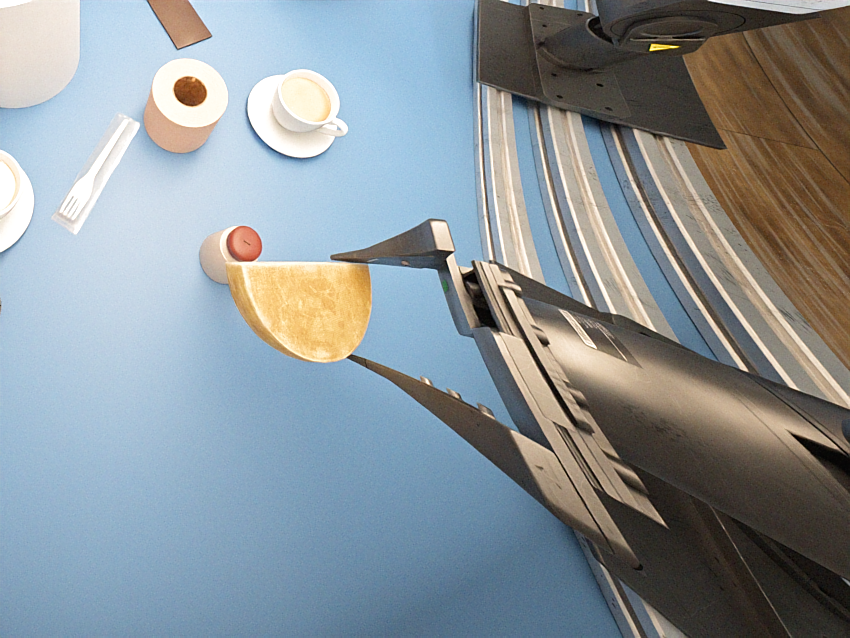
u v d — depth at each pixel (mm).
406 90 791
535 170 735
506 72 782
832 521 309
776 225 1598
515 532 547
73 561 491
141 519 503
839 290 1534
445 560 529
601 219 676
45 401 533
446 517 540
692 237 680
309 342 383
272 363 570
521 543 545
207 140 712
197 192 669
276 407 550
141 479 513
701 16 679
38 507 501
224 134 720
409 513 535
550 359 323
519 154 747
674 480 324
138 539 498
